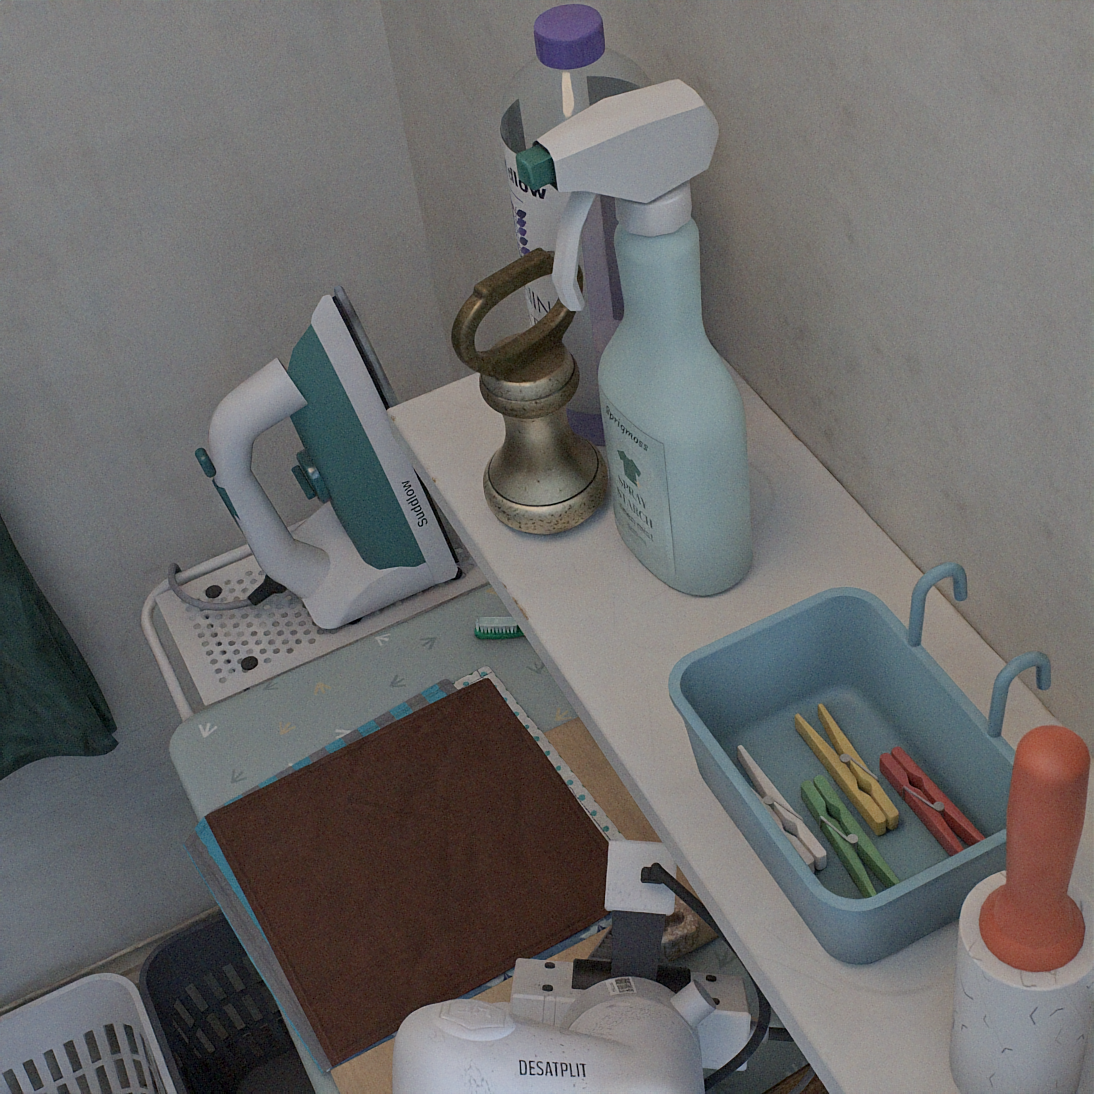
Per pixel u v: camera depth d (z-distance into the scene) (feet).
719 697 2.816
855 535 3.172
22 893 6.227
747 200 3.172
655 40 3.267
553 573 3.191
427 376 5.654
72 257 4.857
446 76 4.520
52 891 6.287
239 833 4.295
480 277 4.953
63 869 6.246
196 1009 6.717
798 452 3.333
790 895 2.626
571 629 3.095
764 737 2.876
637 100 2.579
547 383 3.044
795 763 2.834
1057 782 1.961
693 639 3.048
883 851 2.704
